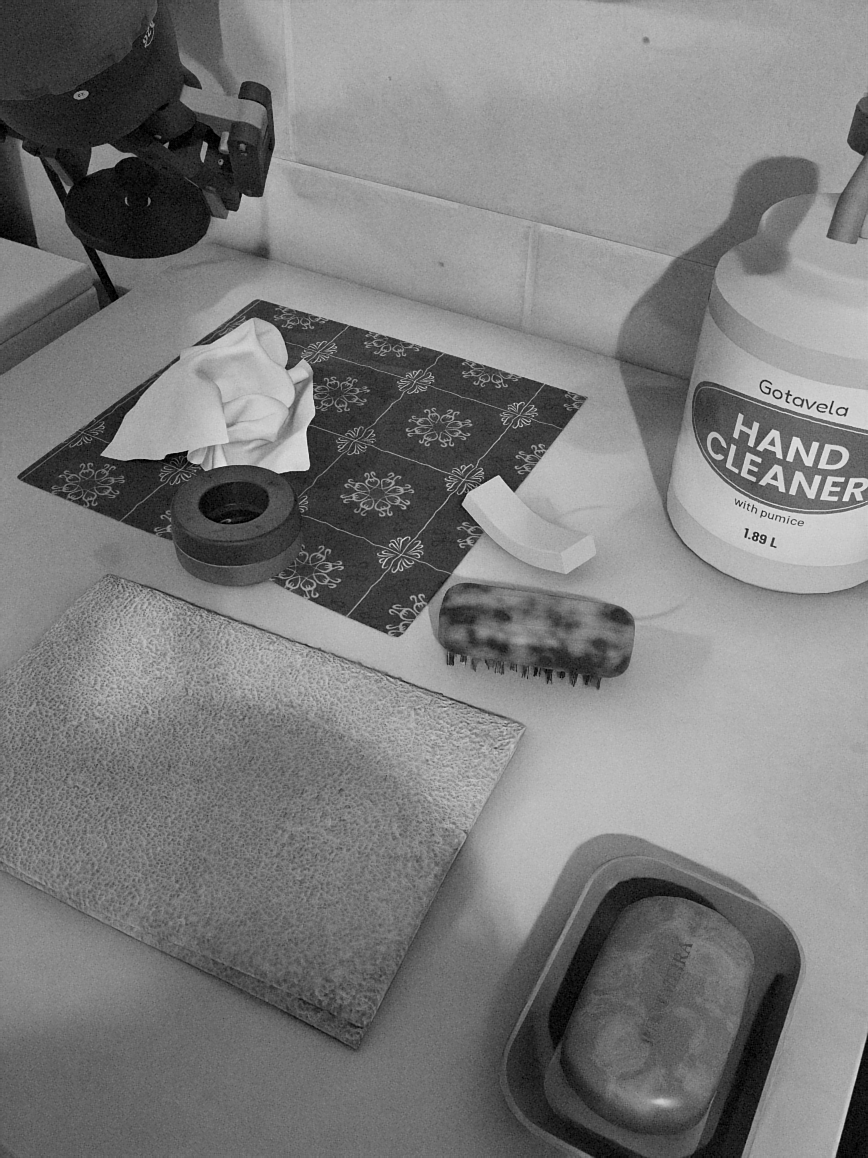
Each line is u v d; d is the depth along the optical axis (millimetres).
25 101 360
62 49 309
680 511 616
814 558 571
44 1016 413
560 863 469
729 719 529
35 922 442
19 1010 415
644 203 695
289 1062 403
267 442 684
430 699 525
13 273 842
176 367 667
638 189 691
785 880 464
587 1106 378
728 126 640
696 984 387
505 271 776
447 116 725
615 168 690
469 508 621
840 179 628
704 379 561
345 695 524
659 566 609
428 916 449
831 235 424
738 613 583
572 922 422
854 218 418
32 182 952
